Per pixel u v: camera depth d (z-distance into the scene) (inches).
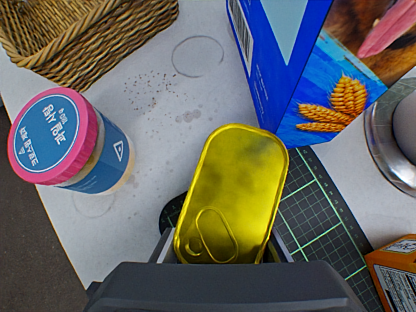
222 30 10.88
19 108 11.41
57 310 36.77
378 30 3.10
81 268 9.07
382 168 8.37
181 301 2.94
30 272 38.89
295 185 8.74
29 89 11.62
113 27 8.82
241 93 9.96
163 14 10.23
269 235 5.57
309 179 8.72
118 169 8.45
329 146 9.02
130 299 2.96
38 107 6.59
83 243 9.30
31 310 37.26
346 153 8.87
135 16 9.17
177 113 10.09
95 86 11.00
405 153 7.96
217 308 2.86
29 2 13.08
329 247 8.07
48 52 7.55
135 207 9.38
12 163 6.27
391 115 8.50
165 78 10.58
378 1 2.60
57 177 6.04
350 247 7.97
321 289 2.98
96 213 9.52
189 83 10.37
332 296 2.83
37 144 6.28
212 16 11.17
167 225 8.96
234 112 9.80
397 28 3.10
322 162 8.91
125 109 10.46
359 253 7.88
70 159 6.03
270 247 5.06
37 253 39.56
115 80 10.92
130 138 10.09
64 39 7.59
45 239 39.98
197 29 11.06
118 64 11.13
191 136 9.78
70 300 36.93
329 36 3.16
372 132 8.53
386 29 3.10
